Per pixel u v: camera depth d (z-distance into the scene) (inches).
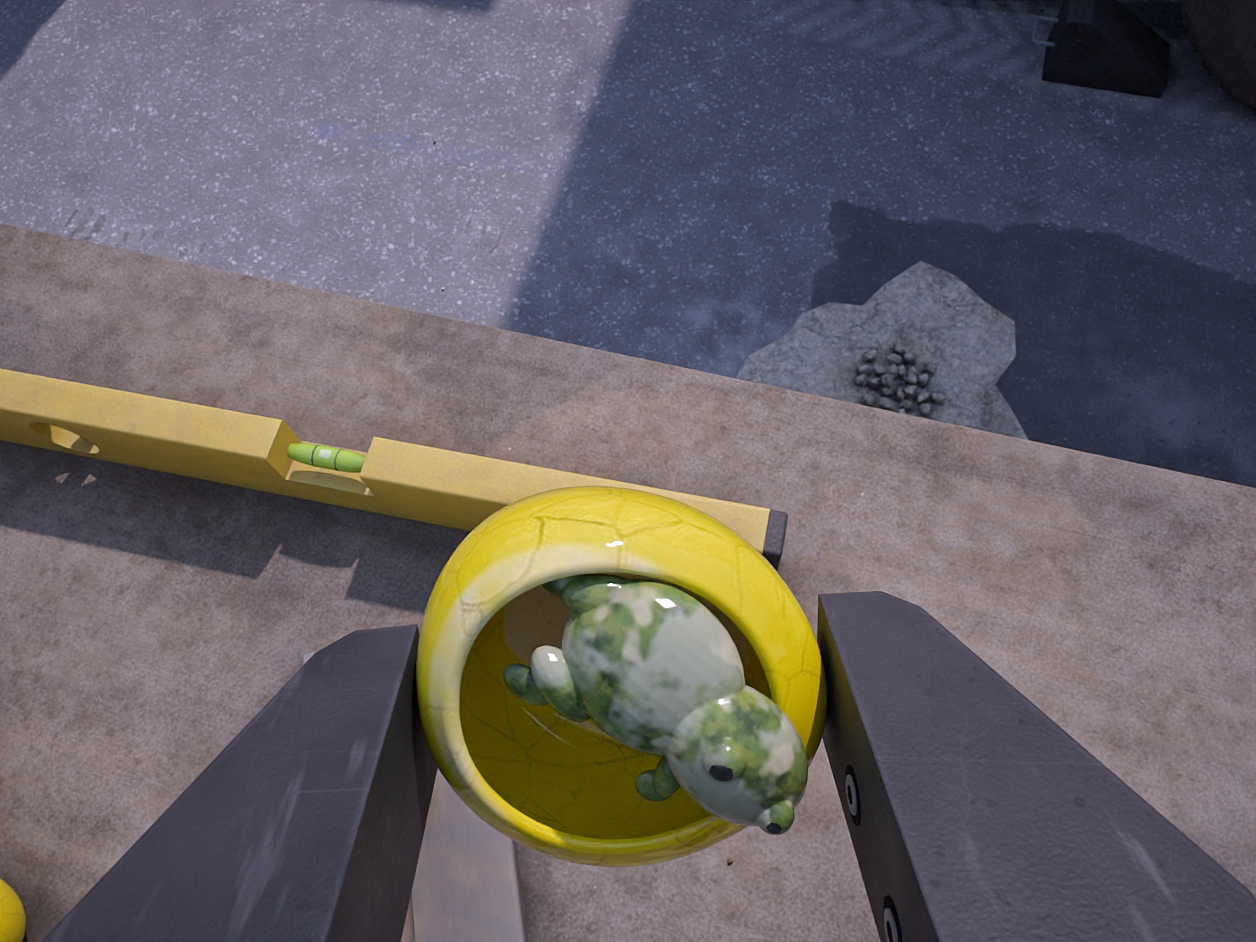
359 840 4.42
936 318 57.04
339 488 18.21
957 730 4.73
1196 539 18.04
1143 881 3.91
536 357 20.52
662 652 4.92
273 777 4.76
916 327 56.83
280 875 4.21
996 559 18.08
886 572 18.08
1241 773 16.25
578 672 5.07
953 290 57.84
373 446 17.49
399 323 21.08
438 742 5.29
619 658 4.96
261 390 20.53
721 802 4.98
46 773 17.30
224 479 19.27
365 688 5.31
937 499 18.66
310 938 3.92
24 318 21.67
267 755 4.90
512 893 15.54
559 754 6.50
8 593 18.83
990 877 3.96
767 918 15.69
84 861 16.62
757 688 6.41
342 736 4.98
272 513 19.27
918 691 4.99
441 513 18.17
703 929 15.67
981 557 18.11
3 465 20.07
